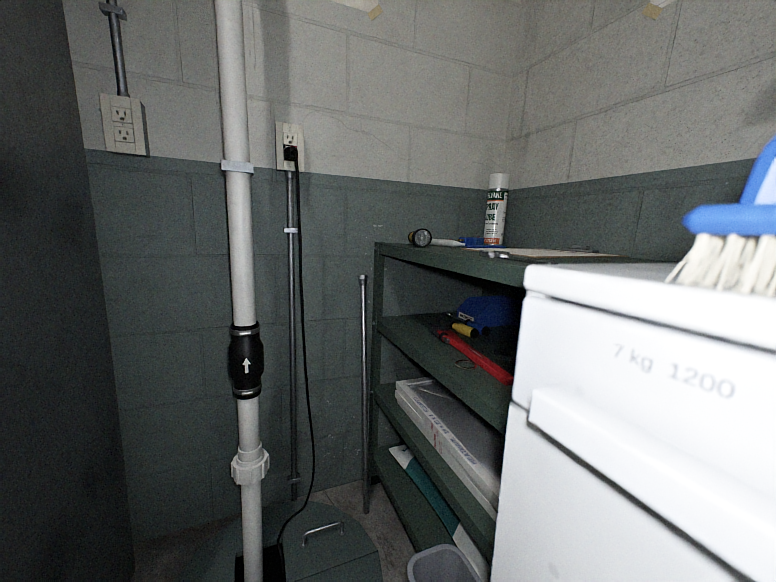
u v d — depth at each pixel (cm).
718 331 16.2
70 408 58.3
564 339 23.6
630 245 79.5
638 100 77.1
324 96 90.8
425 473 97.5
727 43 63.4
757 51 59.9
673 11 70.8
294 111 88.7
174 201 82.3
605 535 21.9
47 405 52.0
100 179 76.3
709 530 14.6
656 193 74.3
